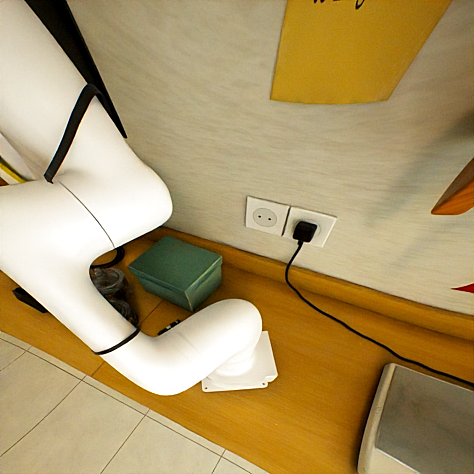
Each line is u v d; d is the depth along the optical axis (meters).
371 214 0.406
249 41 0.334
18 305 0.643
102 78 0.444
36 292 0.209
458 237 0.392
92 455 1.213
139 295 0.646
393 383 0.464
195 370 0.267
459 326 0.520
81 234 0.215
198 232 0.653
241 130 0.385
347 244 0.479
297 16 0.311
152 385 0.255
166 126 0.436
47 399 1.364
